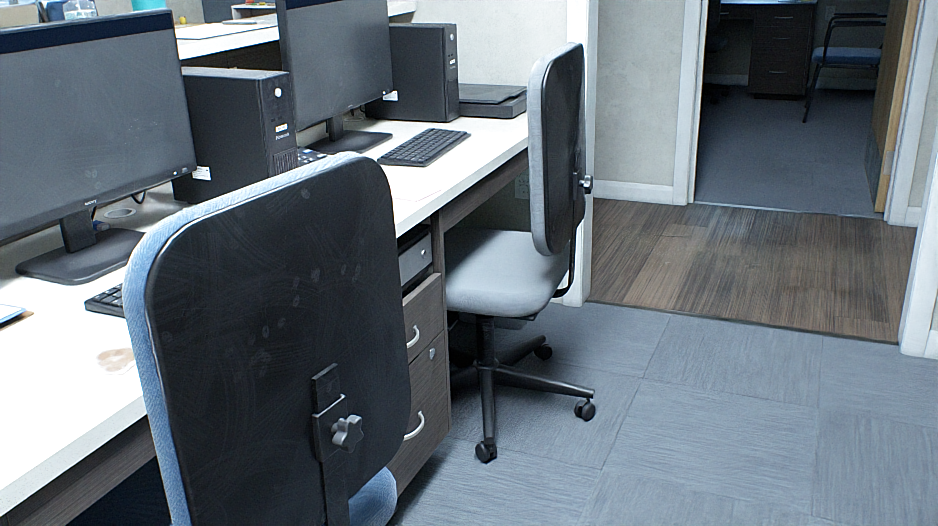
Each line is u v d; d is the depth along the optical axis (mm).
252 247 932
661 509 1961
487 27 2790
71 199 1467
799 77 6246
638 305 3020
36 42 1364
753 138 5314
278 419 1005
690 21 3764
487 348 2346
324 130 2510
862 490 2004
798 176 4491
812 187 4298
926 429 2235
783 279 3202
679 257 3447
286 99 1710
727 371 2557
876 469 2079
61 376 1127
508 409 2391
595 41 2760
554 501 2001
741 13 6246
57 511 984
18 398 1075
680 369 2577
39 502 959
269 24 2209
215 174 1771
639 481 2063
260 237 942
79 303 1354
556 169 1937
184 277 862
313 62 2089
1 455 956
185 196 1835
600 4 3906
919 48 3450
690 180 4077
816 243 3550
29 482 930
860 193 4180
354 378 1127
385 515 1321
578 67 2068
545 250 1981
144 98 1582
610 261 3428
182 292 863
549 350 2646
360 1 2277
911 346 2604
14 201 1369
